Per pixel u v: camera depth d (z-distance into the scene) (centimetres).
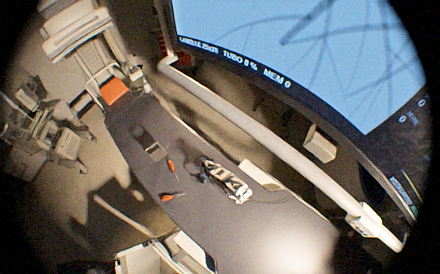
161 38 188.1
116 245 106.6
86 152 167.7
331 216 117.6
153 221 127.4
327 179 29.6
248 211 60.6
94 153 167.4
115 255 49.9
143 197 140.8
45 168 144.6
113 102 99.8
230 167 72.7
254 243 52.1
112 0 127.8
